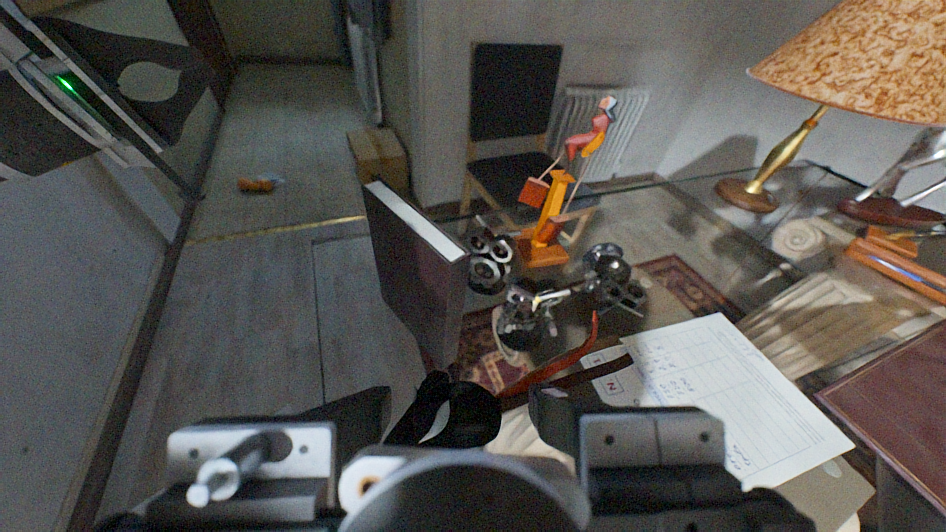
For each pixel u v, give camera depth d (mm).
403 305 393
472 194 1858
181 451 81
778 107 1703
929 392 451
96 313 938
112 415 900
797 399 421
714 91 1964
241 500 74
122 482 846
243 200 1733
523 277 376
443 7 1151
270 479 82
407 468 61
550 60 1247
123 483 845
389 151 1819
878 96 517
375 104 2281
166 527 73
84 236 958
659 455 88
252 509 74
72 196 949
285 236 1573
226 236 1522
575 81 1591
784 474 354
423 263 285
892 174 783
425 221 287
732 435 379
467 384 152
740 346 474
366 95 2178
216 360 1101
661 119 2047
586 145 425
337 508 79
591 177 1989
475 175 1327
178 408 984
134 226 1182
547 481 65
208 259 1414
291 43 3372
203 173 1834
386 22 1608
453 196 1811
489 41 1296
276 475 82
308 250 1524
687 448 89
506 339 433
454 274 260
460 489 52
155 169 1397
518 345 428
